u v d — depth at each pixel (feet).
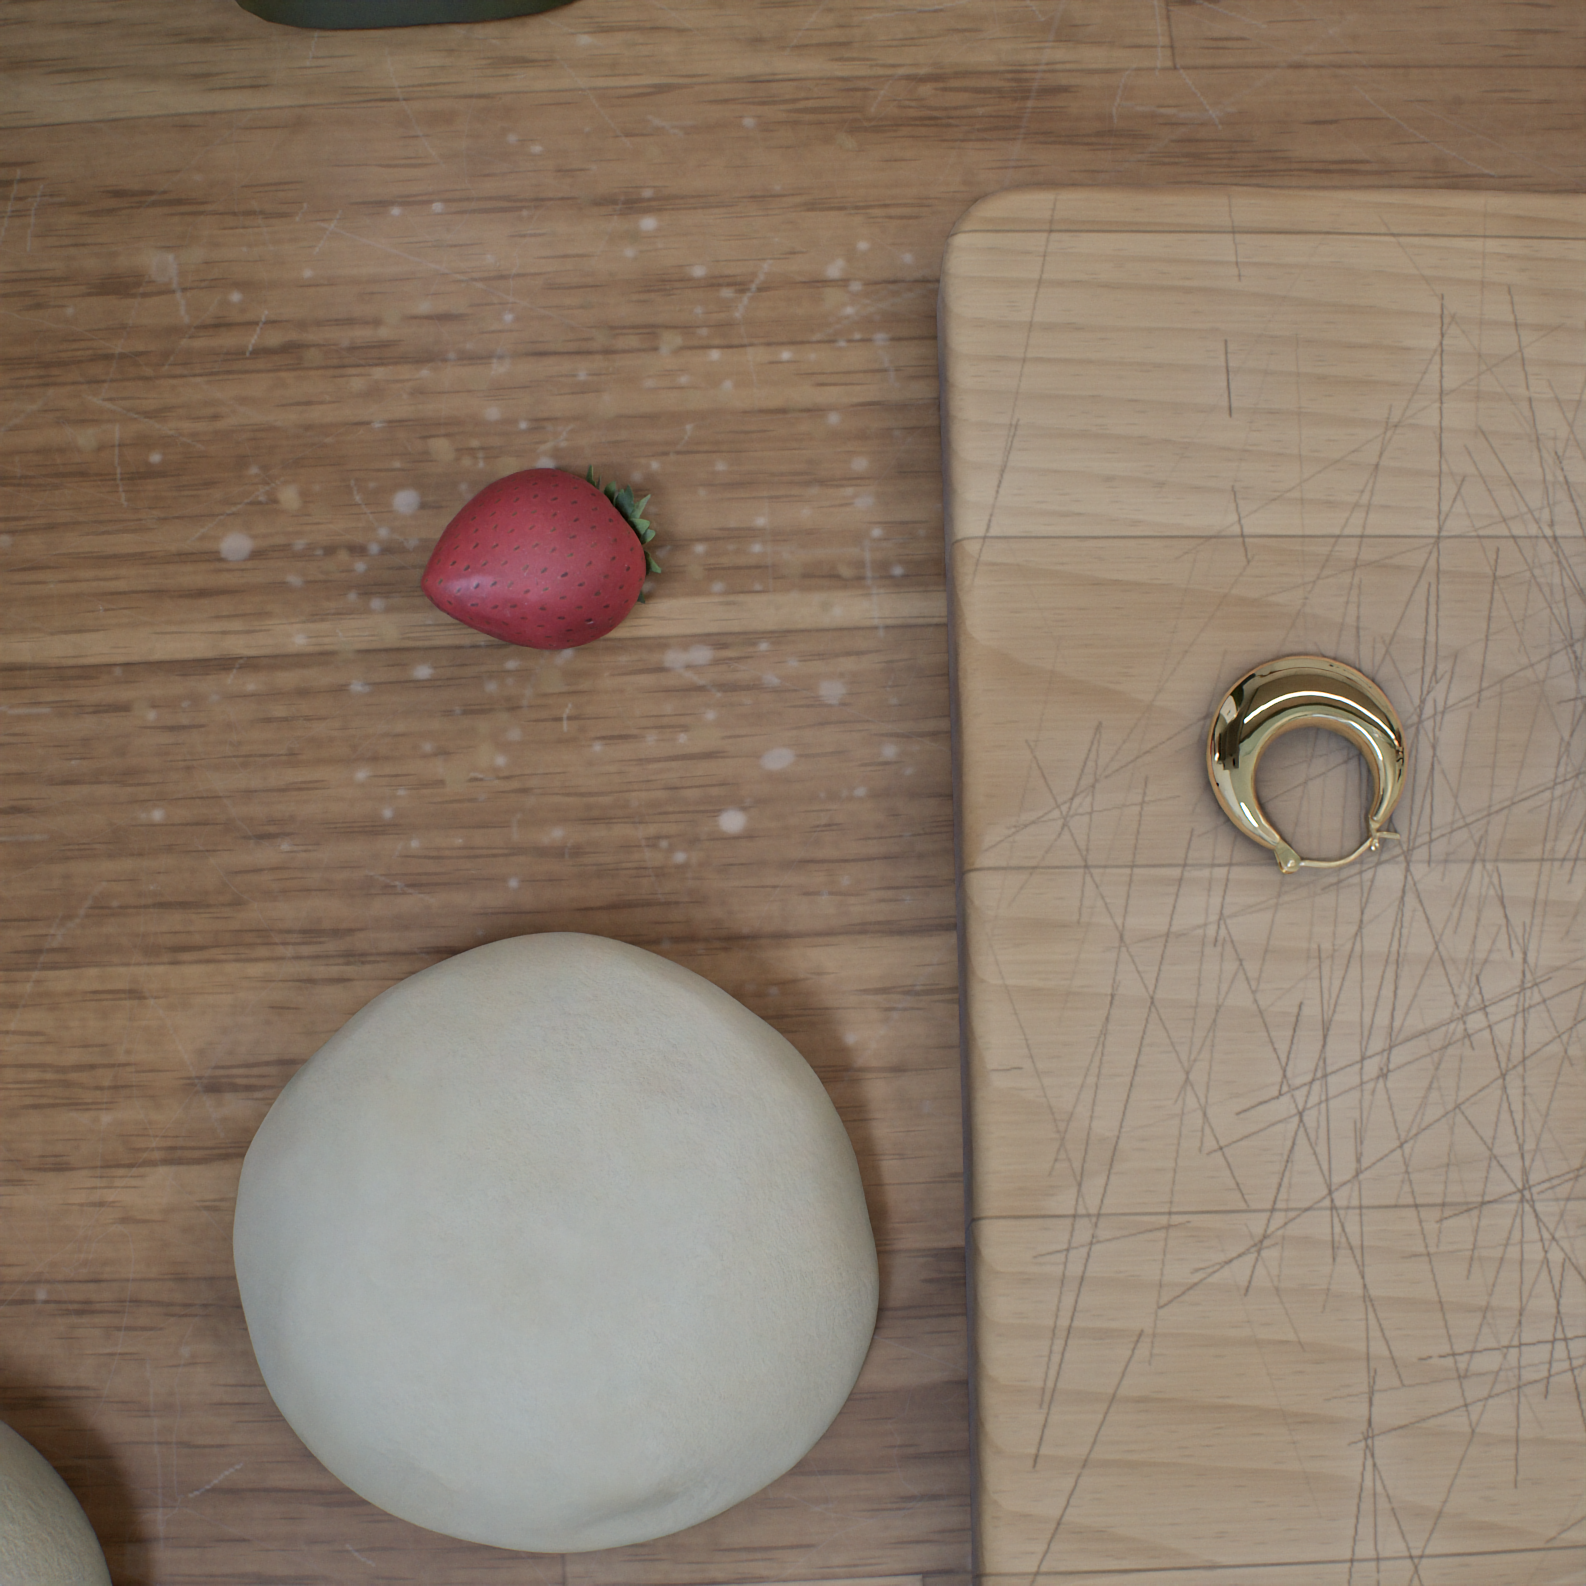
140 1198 1.251
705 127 1.380
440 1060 1.130
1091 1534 1.161
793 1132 1.150
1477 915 1.226
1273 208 1.307
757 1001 1.275
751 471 1.336
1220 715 1.231
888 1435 1.229
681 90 1.385
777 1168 1.136
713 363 1.350
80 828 1.293
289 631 1.316
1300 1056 1.210
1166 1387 1.176
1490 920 1.225
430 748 1.303
